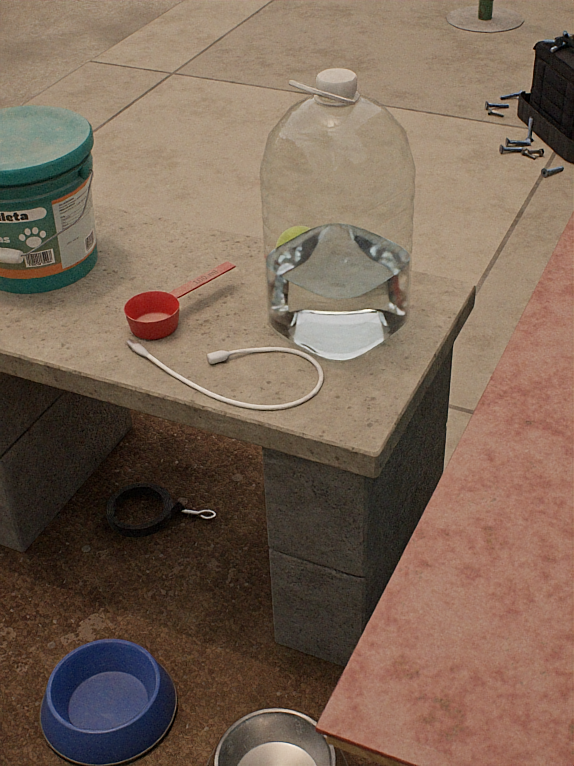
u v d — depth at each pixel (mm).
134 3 3750
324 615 1440
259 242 1561
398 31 3446
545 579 772
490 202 2531
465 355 2059
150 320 1409
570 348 991
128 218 1631
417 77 3140
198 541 1695
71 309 1439
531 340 1002
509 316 2157
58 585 1631
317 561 1379
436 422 1525
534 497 838
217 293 1458
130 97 3090
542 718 680
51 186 1382
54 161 1356
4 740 1417
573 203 2516
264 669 1497
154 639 1544
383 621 747
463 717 683
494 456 877
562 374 960
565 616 744
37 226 1406
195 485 1797
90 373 1325
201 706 1451
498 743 667
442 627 741
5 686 1486
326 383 1294
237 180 2658
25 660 1521
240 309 1426
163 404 1296
